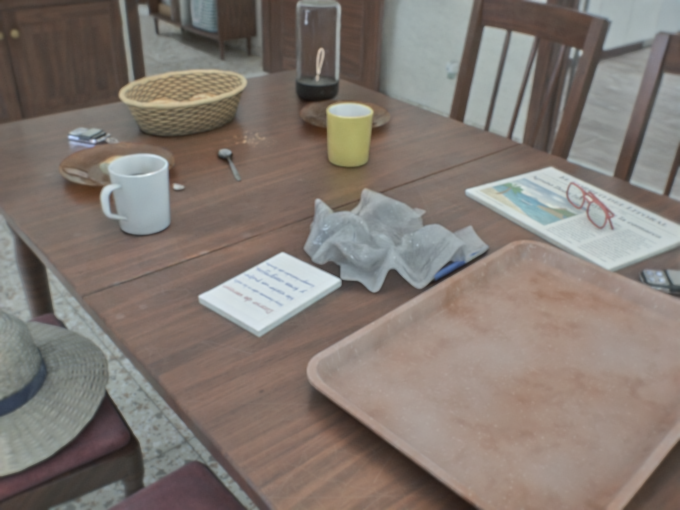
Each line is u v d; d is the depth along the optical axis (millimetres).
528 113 3257
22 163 1195
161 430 1681
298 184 1151
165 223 994
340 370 722
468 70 1815
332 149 1216
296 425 660
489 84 3398
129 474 1065
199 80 1482
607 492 594
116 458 1038
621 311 842
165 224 995
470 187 1161
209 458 1607
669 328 813
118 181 939
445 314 825
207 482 967
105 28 3162
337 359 721
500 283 890
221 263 920
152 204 961
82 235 976
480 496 588
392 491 594
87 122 1387
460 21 3418
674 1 5331
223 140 1320
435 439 645
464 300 852
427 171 1216
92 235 977
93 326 2042
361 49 3796
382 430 619
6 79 2966
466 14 3377
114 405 1137
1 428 1002
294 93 1599
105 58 3213
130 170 1002
